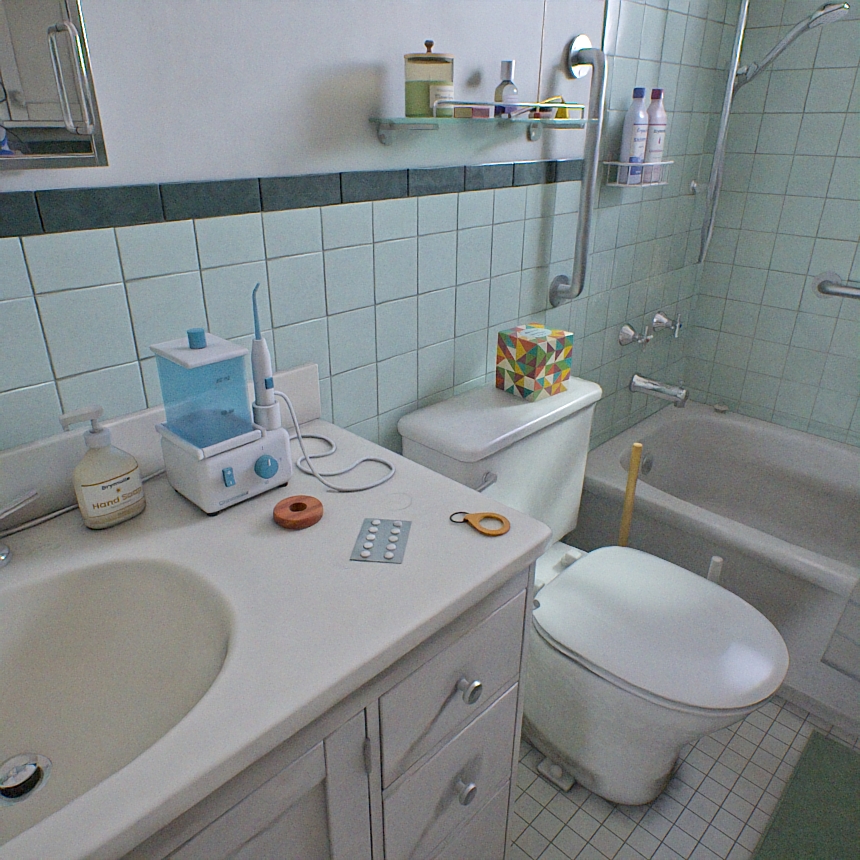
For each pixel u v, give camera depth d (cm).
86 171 81.6
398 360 130.0
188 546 81.7
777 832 133.0
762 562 157.4
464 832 98.3
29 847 47.9
